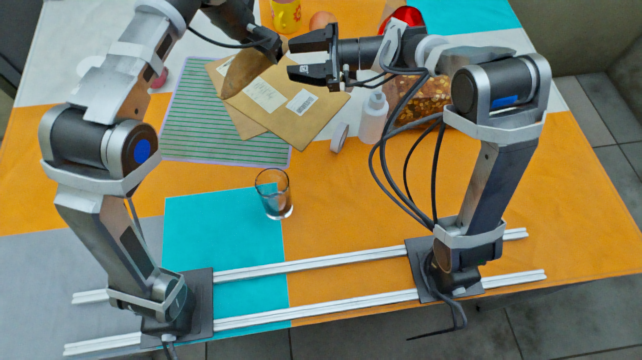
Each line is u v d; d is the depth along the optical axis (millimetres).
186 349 1400
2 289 701
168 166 830
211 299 672
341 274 722
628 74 1958
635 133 1896
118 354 652
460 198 803
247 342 1414
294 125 876
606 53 1945
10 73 1418
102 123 357
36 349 655
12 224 761
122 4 1078
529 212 790
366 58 625
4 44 1320
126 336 647
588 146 871
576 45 1849
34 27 1278
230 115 890
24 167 823
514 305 1492
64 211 369
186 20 427
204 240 751
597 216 788
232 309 689
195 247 744
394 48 613
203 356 1390
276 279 716
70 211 366
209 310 663
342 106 912
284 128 871
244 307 691
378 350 1407
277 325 677
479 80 393
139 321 678
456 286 616
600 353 1416
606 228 776
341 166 836
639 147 1856
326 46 667
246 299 698
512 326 1455
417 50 552
